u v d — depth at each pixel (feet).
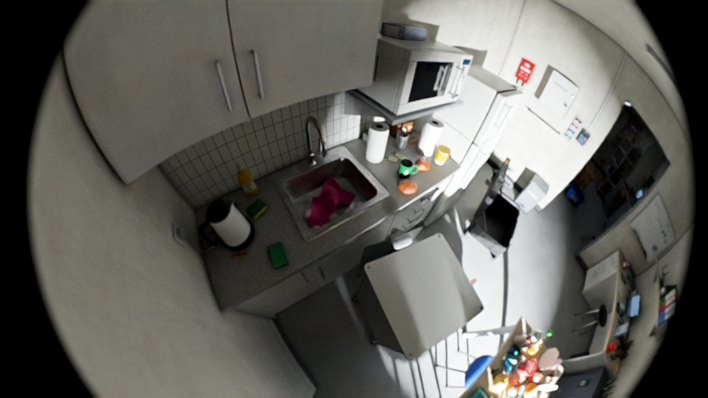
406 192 3.567
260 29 1.142
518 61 5.423
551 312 4.517
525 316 4.582
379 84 2.544
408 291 2.564
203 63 1.045
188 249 2.113
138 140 0.985
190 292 1.638
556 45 3.670
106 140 0.704
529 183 6.717
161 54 0.739
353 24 1.552
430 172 4.000
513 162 7.804
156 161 1.232
